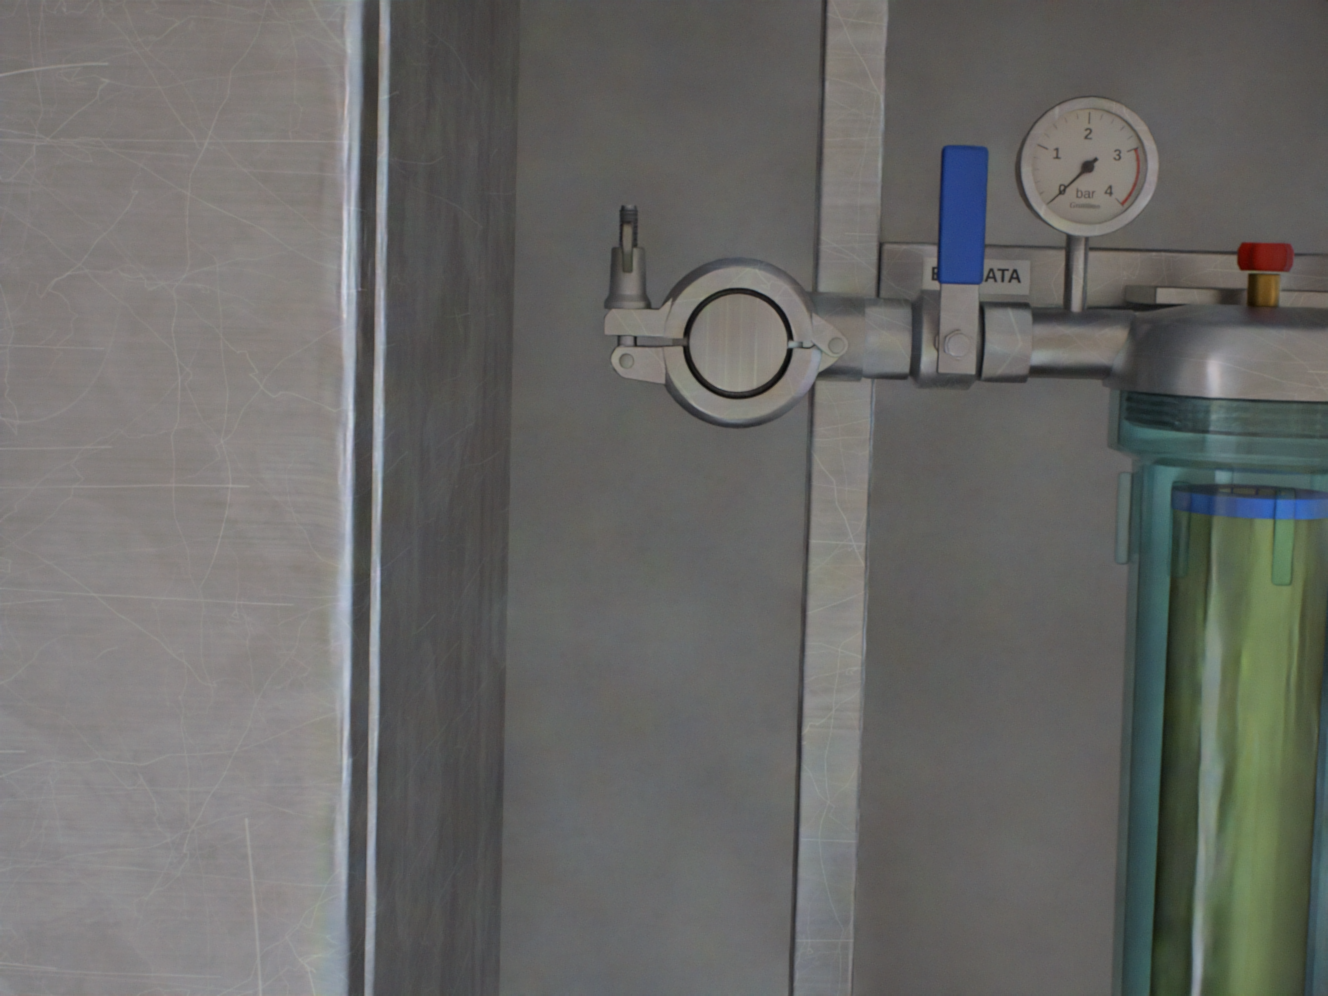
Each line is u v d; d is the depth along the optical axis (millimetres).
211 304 679
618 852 1379
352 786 703
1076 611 1363
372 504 750
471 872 1134
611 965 1386
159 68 673
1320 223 1340
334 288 680
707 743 1372
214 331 680
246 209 676
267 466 684
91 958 699
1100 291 1106
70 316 680
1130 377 983
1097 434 1353
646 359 909
